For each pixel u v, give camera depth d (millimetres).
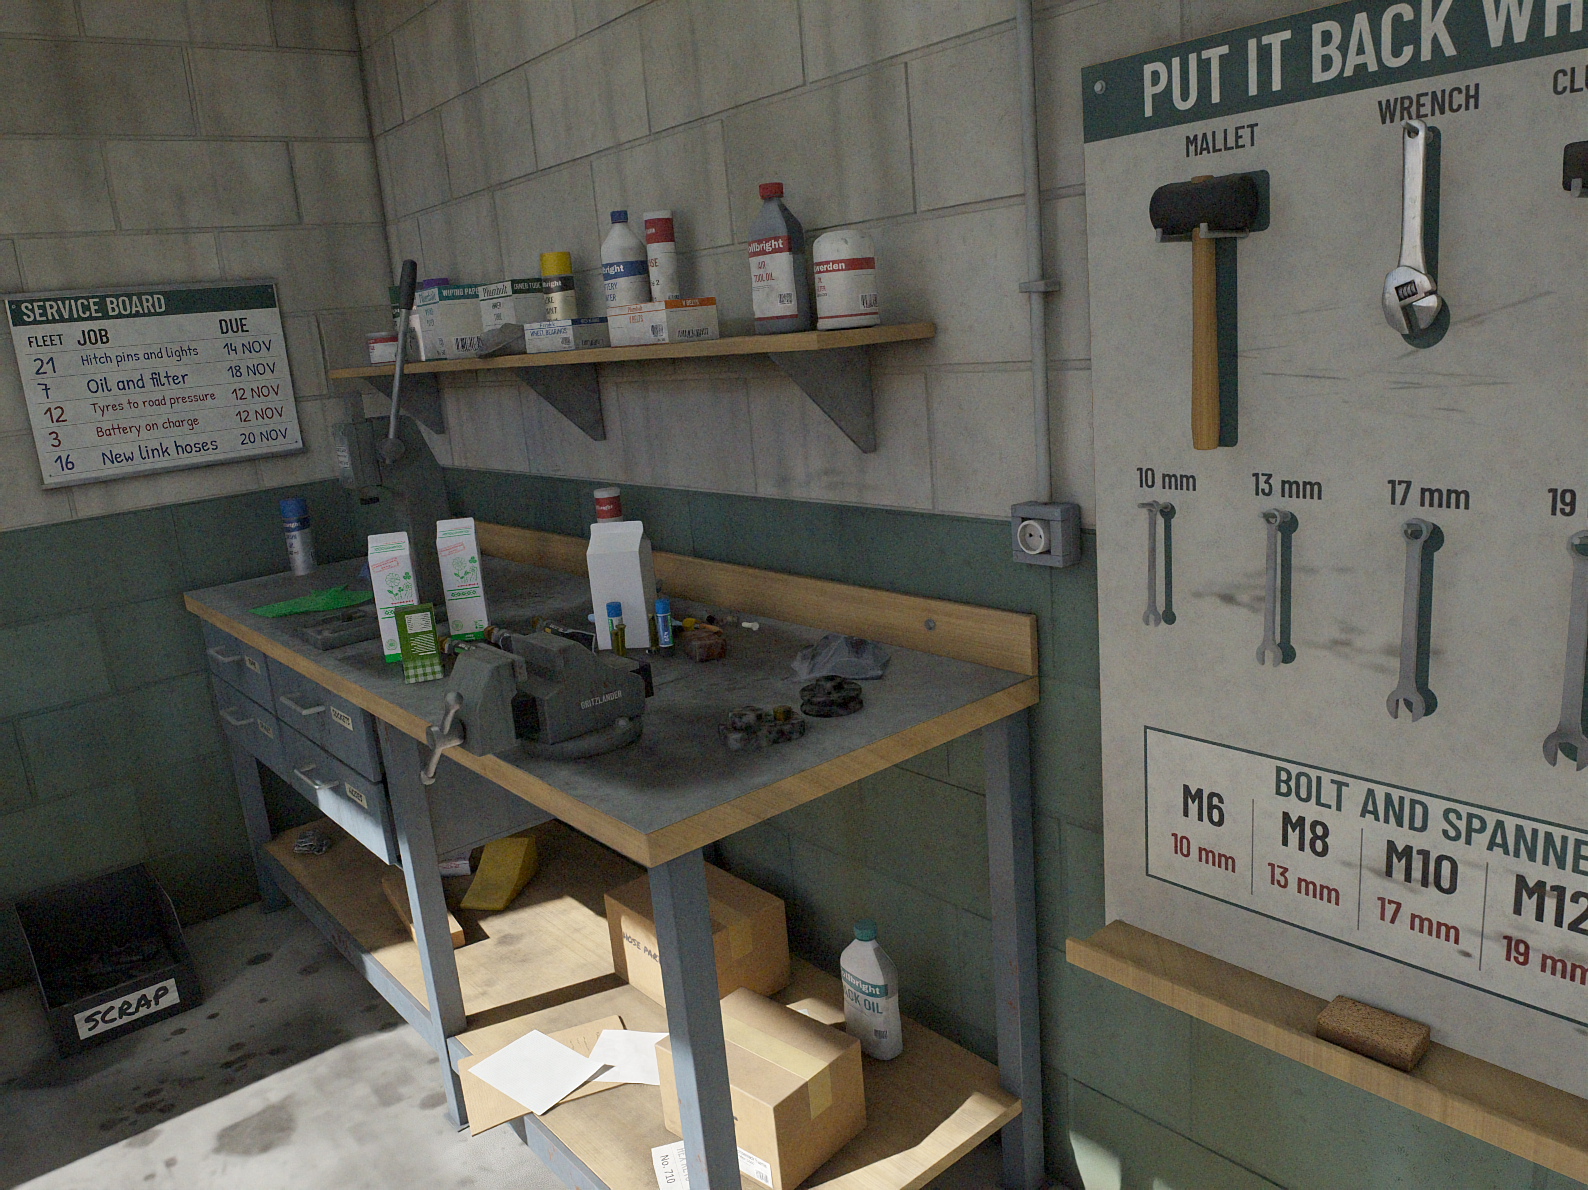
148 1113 2297
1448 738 1258
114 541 2859
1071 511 1585
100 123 2726
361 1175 2076
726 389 2163
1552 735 1136
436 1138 2162
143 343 2834
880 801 2074
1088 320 1528
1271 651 1357
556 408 2446
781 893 2382
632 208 2271
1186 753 1527
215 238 2926
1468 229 1136
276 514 3104
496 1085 1990
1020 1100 1847
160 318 2851
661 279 2116
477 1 2561
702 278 2146
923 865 2020
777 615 2152
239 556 3056
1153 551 1458
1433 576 1235
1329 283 1254
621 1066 2014
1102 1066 1792
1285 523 1353
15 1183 2113
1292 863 1439
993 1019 1965
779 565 2152
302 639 2308
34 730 2793
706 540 2317
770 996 2197
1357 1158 1478
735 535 2238
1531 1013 1248
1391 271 1162
